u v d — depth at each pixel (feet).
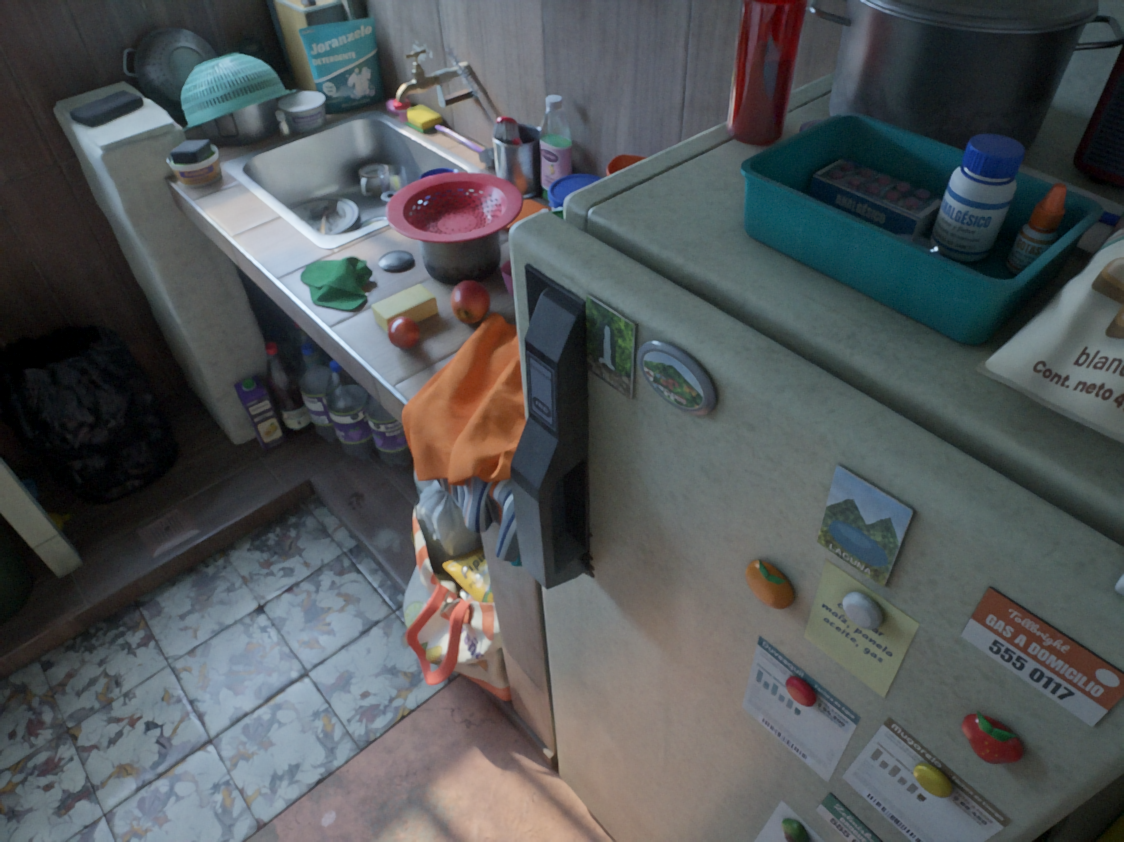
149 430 6.917
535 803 5.300
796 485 1.757
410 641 5.533
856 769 2.174
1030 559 1.365
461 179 4.630
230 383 7.041
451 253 4.358
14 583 6.076
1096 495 1.438
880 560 1.647
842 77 2.403
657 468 2.190
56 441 6.255
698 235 2.086
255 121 5.916
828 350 1.769
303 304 4.507
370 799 5.338
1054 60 2.098
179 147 5.433
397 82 6.383
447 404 3.779
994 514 1.414
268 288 4.881
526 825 5.199
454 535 5.347
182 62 6.091
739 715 2.587
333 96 6.256
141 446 6.853
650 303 1.892
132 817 5.267
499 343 4.177
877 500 1.564
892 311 1.834
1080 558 1.338
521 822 5.213
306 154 6.114
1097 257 1.628
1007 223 1.967
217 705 5.841
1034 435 1.539
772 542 1.940
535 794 5.342
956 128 2.212
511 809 5.275
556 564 2.800
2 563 5.915
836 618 1.889
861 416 1.598
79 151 5.889
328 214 6.164
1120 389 1.424
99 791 5.393
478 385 3.925
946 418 1.610
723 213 2.164
